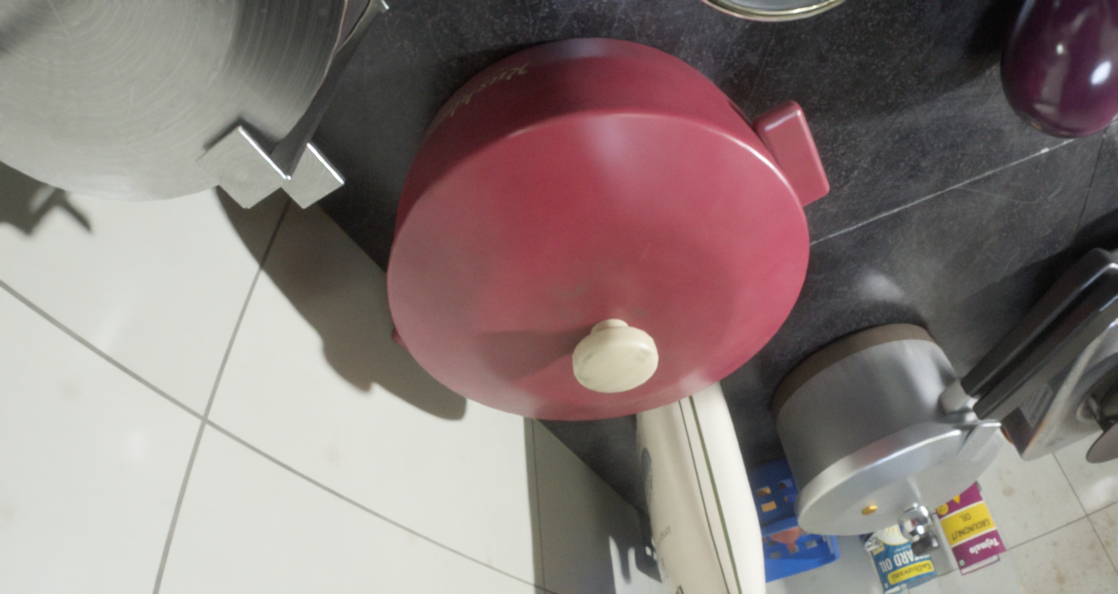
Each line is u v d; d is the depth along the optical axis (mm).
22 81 90
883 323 453
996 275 418
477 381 287
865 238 373
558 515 482
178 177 119
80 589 126
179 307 202
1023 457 547
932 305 441
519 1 239
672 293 242
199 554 170
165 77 97
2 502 114
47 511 126
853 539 759
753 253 234
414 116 279
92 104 98
